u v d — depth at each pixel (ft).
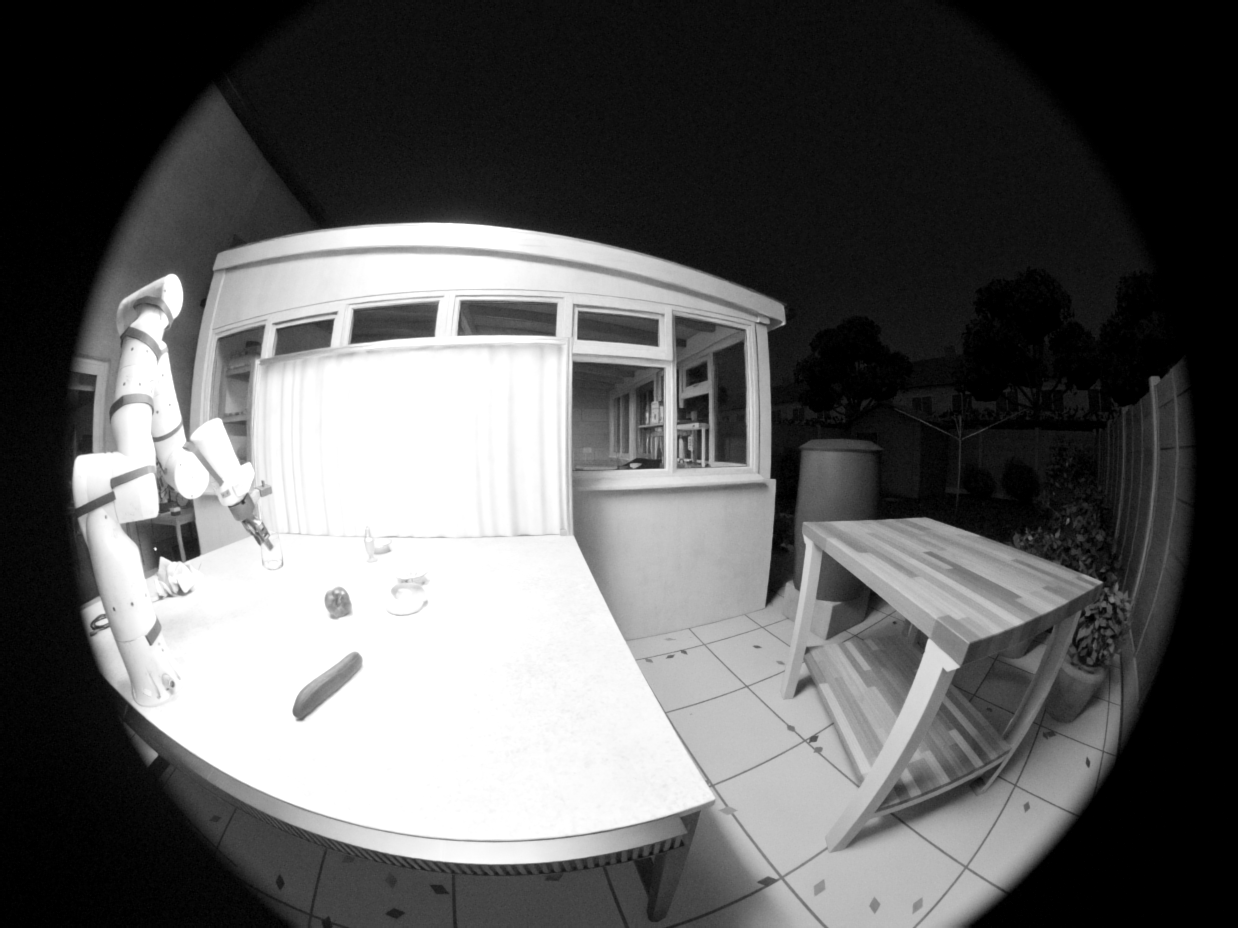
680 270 5.957
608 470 6.024
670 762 1.078
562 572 3.394
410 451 4.226
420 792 0.741
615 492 5.935
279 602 1.756
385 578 2.765
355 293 4.250
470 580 3.012
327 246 3.760
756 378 6.835
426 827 0.588
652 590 6.285
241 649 1.018
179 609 0.886
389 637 1.805
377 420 4.054
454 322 4.974
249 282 3.229
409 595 2.239
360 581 2.581
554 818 0.769
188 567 1.292
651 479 6.154
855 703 2.791
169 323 0.584
